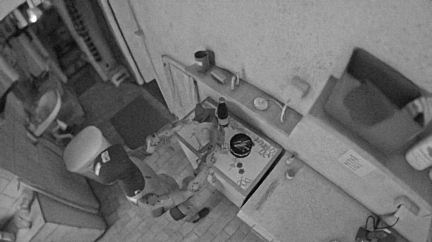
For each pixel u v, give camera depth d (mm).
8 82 551
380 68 321
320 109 403
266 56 617
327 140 664
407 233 523
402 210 440
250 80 778
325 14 362
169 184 1082
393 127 263
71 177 1442
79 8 1645
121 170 487
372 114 254
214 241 1394
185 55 1024
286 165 893
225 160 934
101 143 1350
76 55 3510
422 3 162
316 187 809
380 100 246
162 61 1228
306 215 738
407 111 270
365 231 599
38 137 1267
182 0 690
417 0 168
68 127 2224
